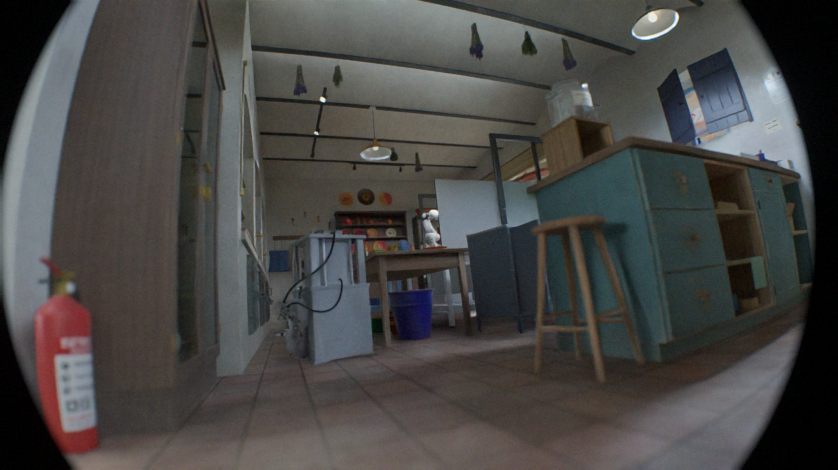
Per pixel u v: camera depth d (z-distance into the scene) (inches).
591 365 57.20
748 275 71.26
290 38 123.97
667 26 93.00
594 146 77.51
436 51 141.42
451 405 44.97
